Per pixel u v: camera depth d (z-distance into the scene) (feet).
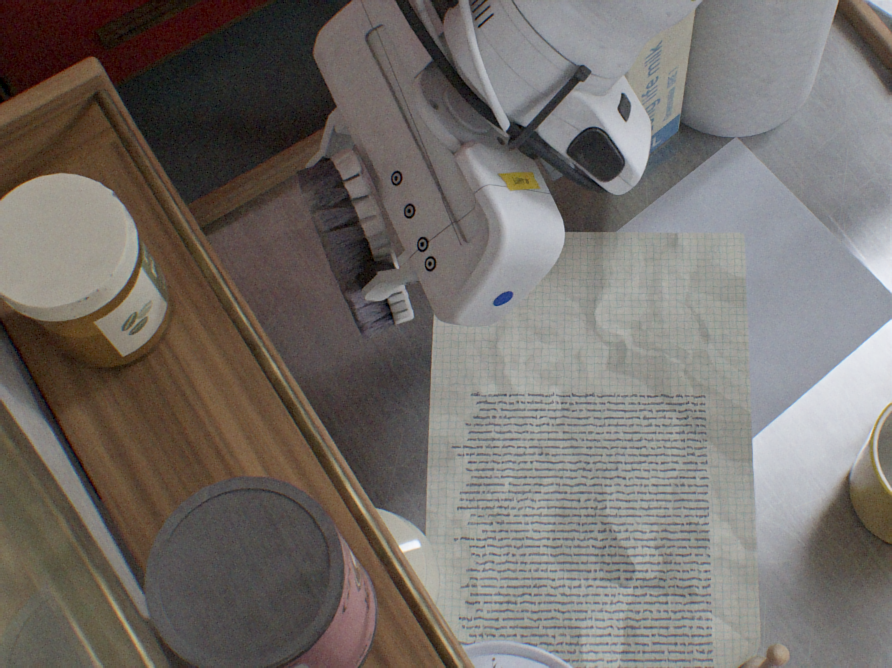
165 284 2.684
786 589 3.191
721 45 3.212
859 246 3.484
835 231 3.497
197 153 6.863
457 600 3.172
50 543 1.626
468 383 3.352
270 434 2.666
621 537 3.227
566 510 3.248
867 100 3.625
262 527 2.196
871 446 2.986
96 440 2.660
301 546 2.186
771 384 3.357
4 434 1.596
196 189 6.797
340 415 3.324
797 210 3.515
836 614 3.172
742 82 3.339
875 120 3.605
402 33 2.765
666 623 3.161
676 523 3.239
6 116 2.640
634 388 3.350
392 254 2.849
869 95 3.630
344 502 2.455
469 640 3.145
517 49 2.508
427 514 3.241
